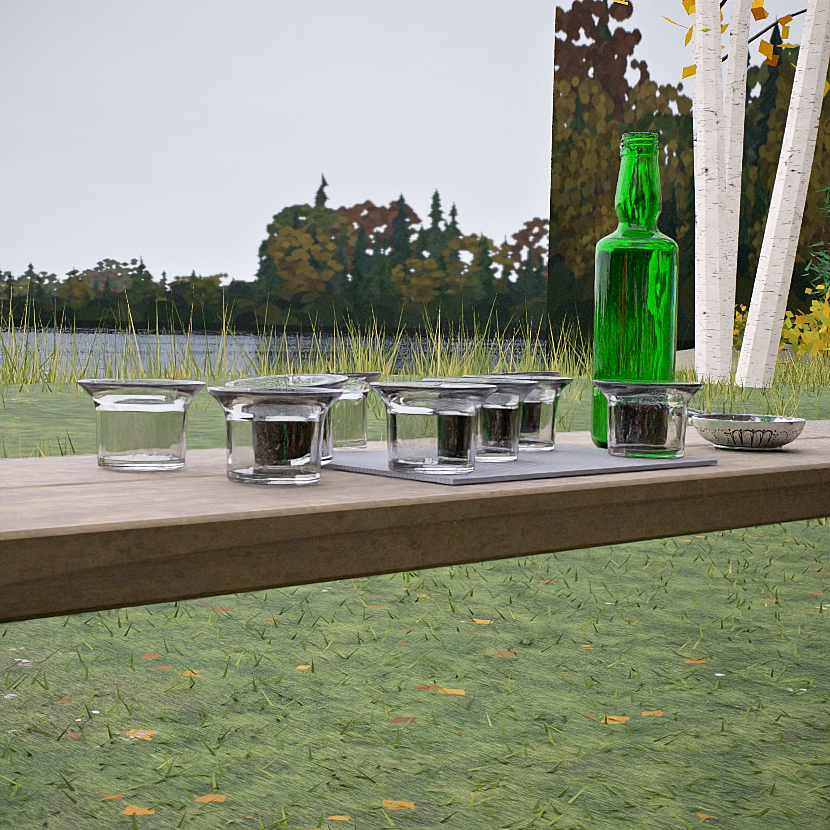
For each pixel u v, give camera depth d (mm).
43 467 880
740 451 1124
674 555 3386
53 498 732
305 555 723
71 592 636
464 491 808
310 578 726
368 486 821
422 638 2457
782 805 1688
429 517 778
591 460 973
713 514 950
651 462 969
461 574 3068
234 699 2053
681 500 926
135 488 784
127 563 655
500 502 814
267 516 706
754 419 1181
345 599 2703
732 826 1613
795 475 1011
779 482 999
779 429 1106
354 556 745
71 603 637
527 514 830
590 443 1167
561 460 968
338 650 2342
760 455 1092
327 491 792
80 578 639
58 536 631
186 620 2513
